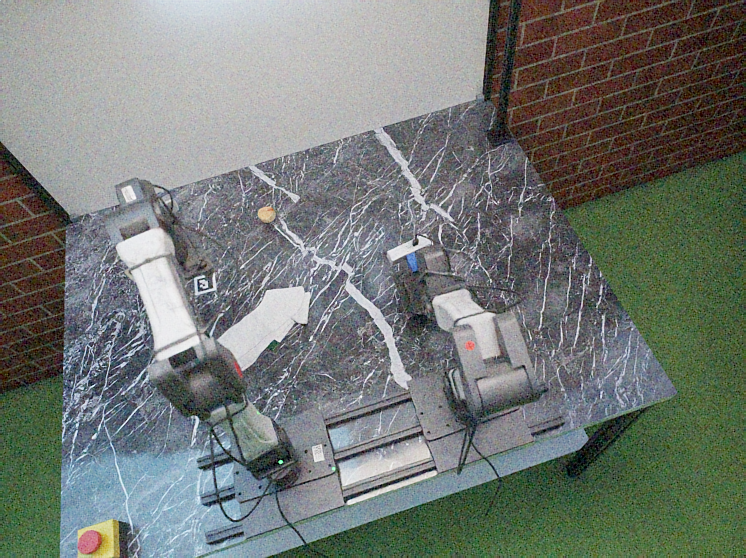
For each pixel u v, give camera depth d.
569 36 1.574
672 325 2.016
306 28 1.253
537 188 1.390
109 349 1.275
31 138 1.277
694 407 1.854
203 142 1.429
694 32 1.716
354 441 1.101
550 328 1.185
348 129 1.537
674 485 1.735
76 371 1.254
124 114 1.297
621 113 1.930
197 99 1.321
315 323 1.253
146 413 1.181
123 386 1.221
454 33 1.380
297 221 1.417
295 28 1.245
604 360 1.134
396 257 1.074
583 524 1.705
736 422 1.814
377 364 1.184
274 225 1.418
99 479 1.116
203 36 1.198
